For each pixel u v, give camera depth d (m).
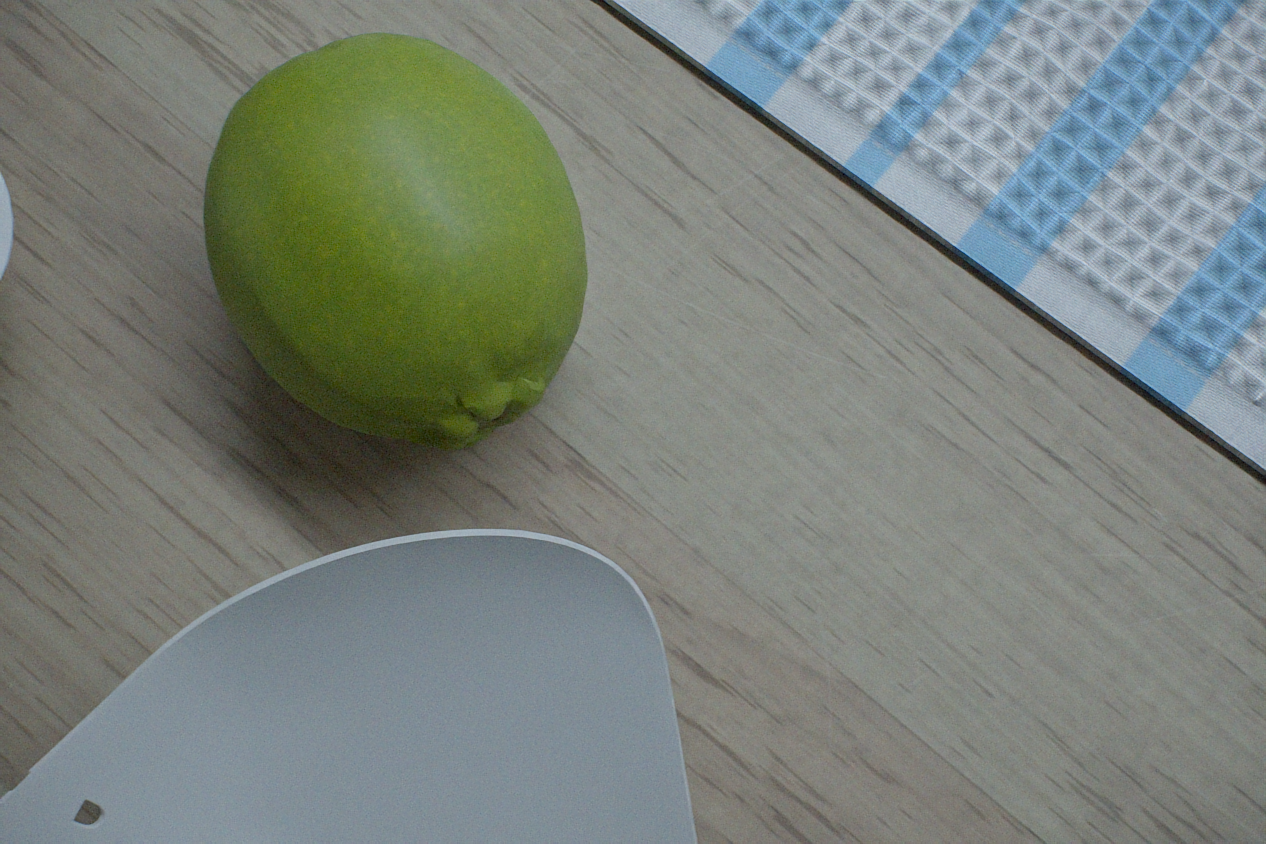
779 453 0.453
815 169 0.468
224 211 0.417
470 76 0.420
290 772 0.421
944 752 0.438
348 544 0.448
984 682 0.441
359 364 0.410
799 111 0.467
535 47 0.475
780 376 0.457
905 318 0.460
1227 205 0.462
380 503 0.450
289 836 0.423
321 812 0.424
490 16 0.477
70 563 0.447
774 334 0.459
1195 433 0.454
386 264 0.403
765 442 0.453
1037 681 0.441
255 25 0.476
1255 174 0.464
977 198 0.463
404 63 0.416
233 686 0.414
